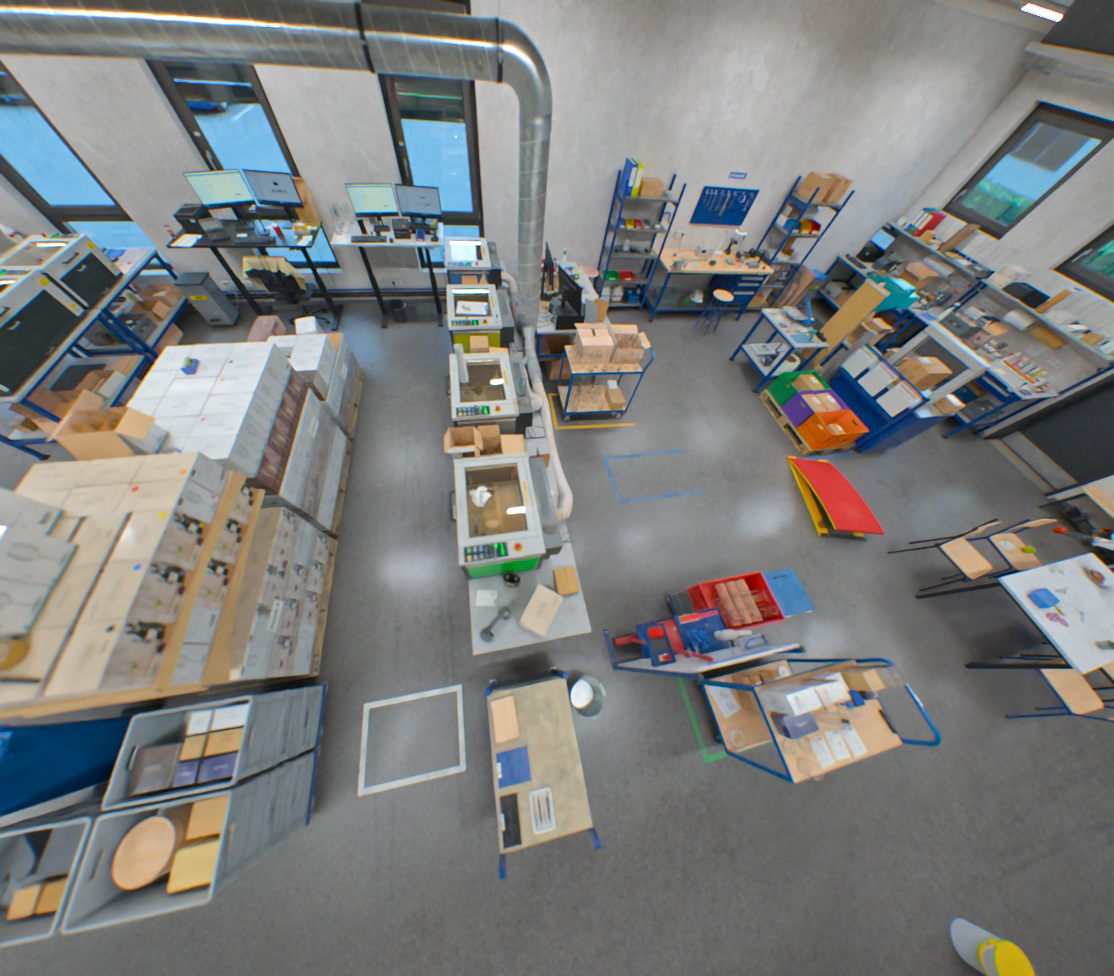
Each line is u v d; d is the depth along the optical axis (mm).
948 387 3490
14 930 1208
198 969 1654
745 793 2301
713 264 4913
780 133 4092
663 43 3274
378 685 2451
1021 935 1989
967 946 1890
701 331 5518
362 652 2557
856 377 4180
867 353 3964
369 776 2167
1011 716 2678
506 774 1798
